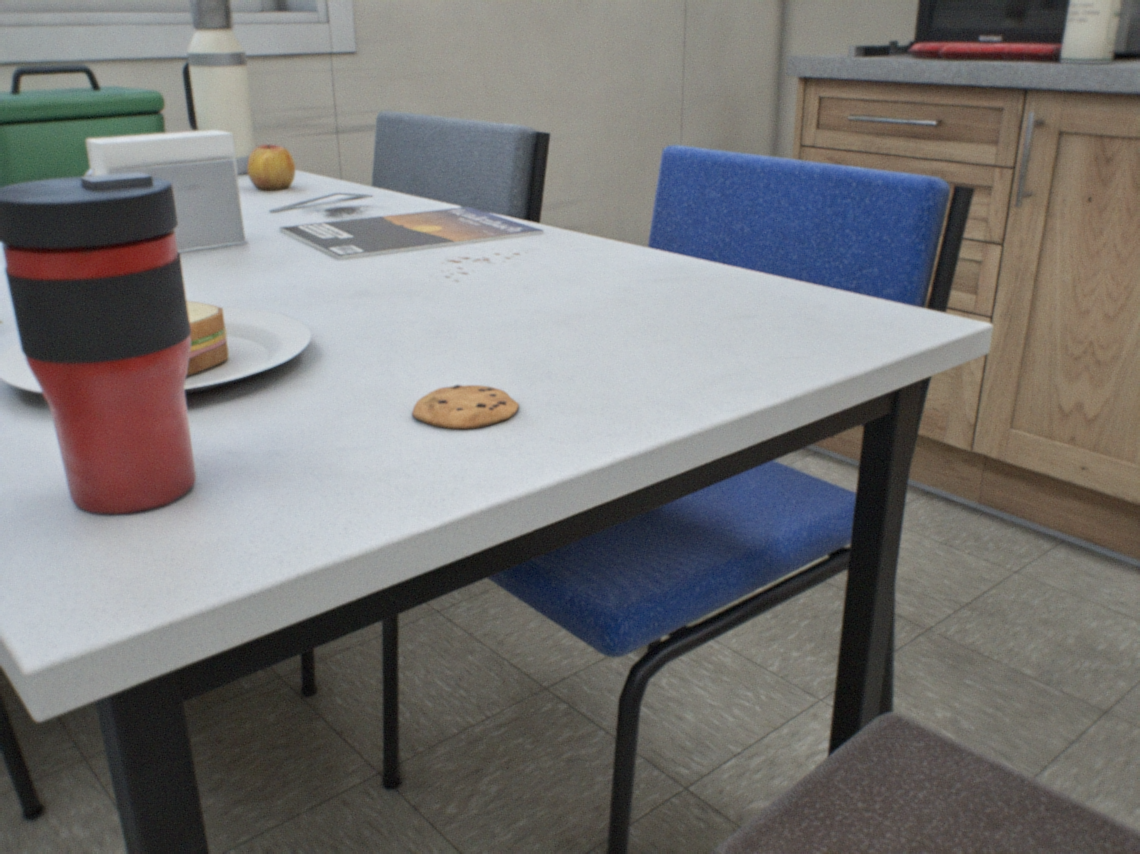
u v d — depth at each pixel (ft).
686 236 4.564
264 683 5.492
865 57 6.992
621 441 2.206
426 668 5.611
